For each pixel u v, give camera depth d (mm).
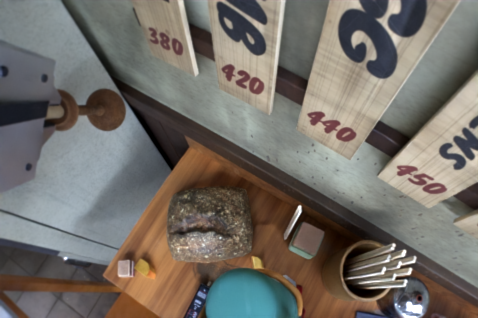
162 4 236
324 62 209
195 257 493
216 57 268
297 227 557
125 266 504
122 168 654
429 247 450
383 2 147
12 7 282
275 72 251
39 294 1304
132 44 383
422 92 217
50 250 547
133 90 524
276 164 495
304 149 401
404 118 252
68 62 388
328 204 495
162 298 520
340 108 243
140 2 247
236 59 256
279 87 283
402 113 248
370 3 152
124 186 698
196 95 425
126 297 1214
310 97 251
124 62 448
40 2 307
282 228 579
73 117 253
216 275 541
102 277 1364
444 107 185
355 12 161
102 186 615
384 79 193
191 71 310
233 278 259
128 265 505
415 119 245
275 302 252
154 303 516
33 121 175
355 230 511
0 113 129
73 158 494
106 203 660
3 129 146
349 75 207
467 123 184
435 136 211
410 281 486
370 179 375
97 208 635
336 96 234
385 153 285
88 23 391
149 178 796
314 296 548
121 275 498
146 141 692
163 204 570
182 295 526
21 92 152
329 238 582
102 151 560
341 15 168
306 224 516
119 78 521
